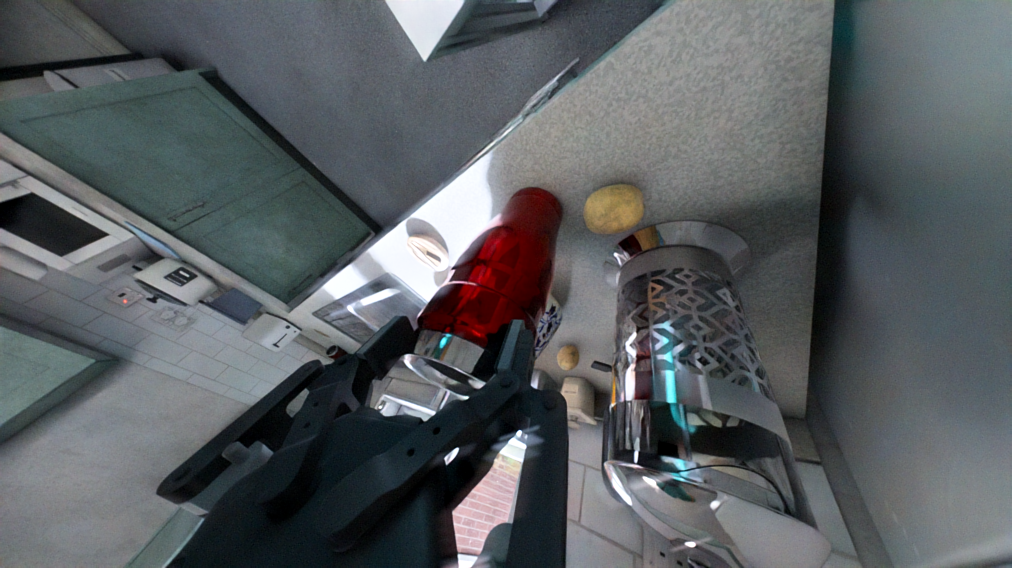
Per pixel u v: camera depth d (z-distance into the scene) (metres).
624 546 0.409
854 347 0.228
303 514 0.067
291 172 1.525
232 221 1.293
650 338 0.176
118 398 1.254
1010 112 0.085
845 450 0.314
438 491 0.069
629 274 0.238
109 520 1.178
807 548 0.101
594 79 0.169
